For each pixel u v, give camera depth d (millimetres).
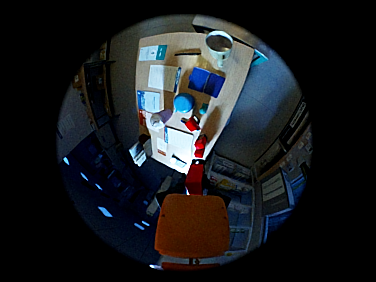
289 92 436
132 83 1263
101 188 4163
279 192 522
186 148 669
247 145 1207
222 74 299
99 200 2221
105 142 2353
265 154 1054
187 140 617
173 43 253
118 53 836
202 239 53
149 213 1134
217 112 428
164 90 455
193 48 254
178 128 592
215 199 116
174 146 721
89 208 1078
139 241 1384
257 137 1052
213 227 68
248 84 716
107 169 6543
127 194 4815
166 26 458
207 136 544
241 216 983
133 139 2440
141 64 373
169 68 358
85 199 1243
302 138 364
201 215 87
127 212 4006
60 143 651
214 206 102
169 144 730
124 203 4542
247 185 1092
